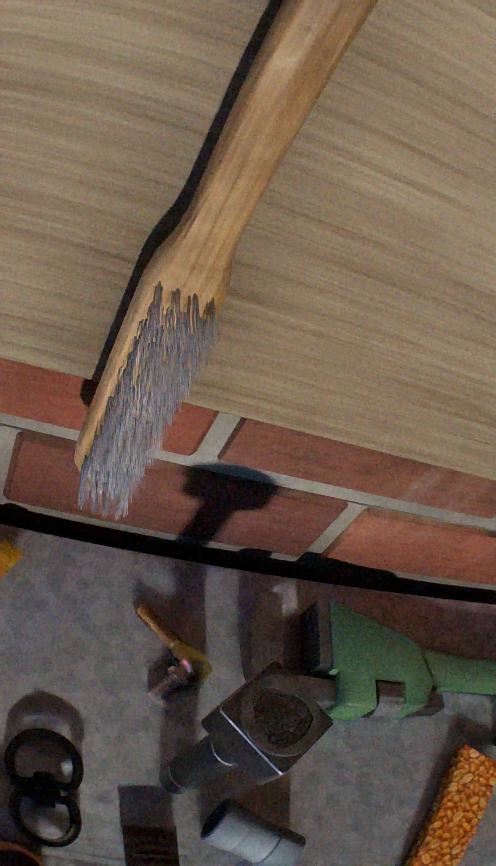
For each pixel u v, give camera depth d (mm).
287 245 266
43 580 415
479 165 239
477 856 389
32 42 192
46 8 181
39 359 304
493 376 328
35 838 292
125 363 261
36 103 211
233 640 444
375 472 433
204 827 347
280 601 450
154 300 236
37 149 225
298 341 305
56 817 320
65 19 187
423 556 519
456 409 345
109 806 338
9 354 300
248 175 202
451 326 302
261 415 341
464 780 418
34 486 424
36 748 344
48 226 251
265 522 467
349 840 376
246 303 287
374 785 410
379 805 401
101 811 334
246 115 187
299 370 318
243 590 473
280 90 181
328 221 258
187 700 404
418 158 237
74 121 219
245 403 333
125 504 305
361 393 332
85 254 263
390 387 330
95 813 332
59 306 282
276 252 268
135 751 368
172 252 224
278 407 337
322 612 453
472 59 204
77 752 341
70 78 205
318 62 174
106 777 350
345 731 431
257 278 277
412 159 237
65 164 232
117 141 227
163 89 212
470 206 253
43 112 214
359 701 416
